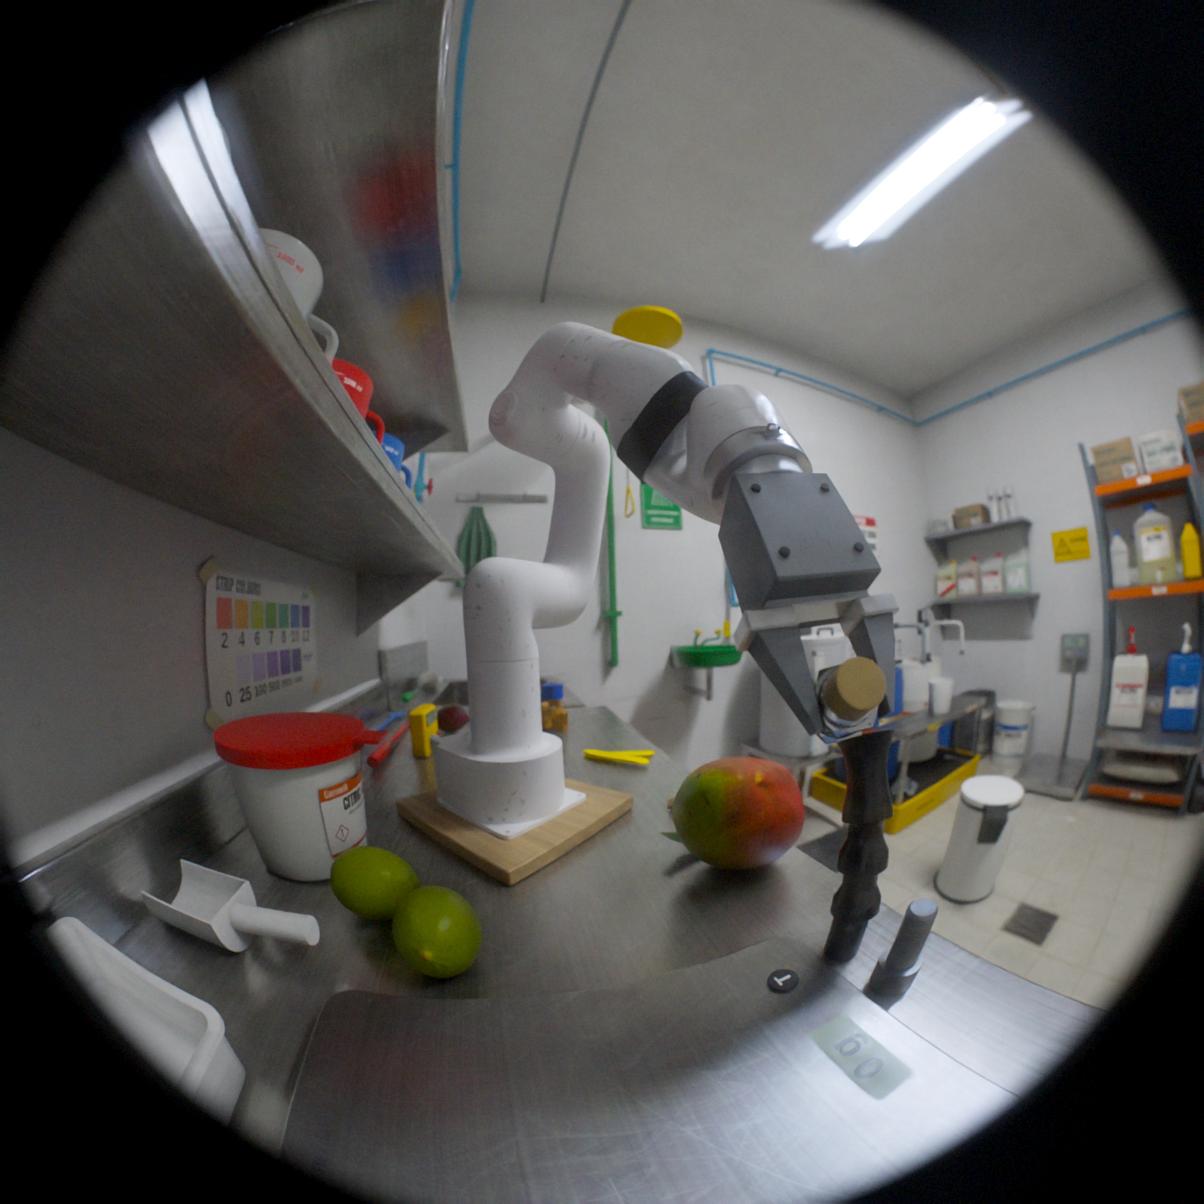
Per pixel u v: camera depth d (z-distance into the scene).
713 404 0.267
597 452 0.479
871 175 0.755
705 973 0.153
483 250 1.413
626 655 1.771
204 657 0.281
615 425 0.347
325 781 0.251
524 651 0.406
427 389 0.670
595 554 0.504
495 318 1.720
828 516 0.206
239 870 0.200
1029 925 0.437
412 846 0.327
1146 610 0.737
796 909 0.221
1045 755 1.315
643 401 0.309
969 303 1.269
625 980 0.173
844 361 2.247
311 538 0.427
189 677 0.251
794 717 1.516
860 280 1.442
